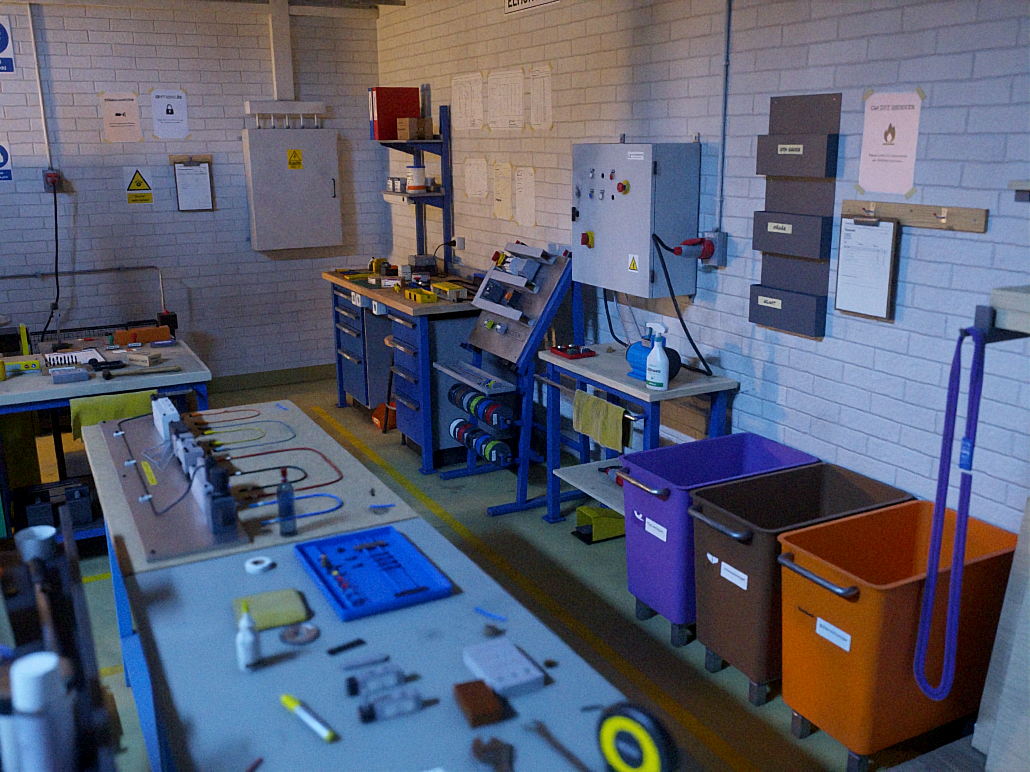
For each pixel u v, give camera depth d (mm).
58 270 6209
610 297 4550
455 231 6044
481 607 1810
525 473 4589
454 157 5916
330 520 2231
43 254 6149
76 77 6016
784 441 3609
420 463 5304
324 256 6995
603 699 1510
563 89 4686
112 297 6394
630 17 4128
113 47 6074
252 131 6381
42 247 6138
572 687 1544
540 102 4897
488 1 5261
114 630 3534
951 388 2360
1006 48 2625
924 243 2942
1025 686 2456
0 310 6106
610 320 4342
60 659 1354
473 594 1862
